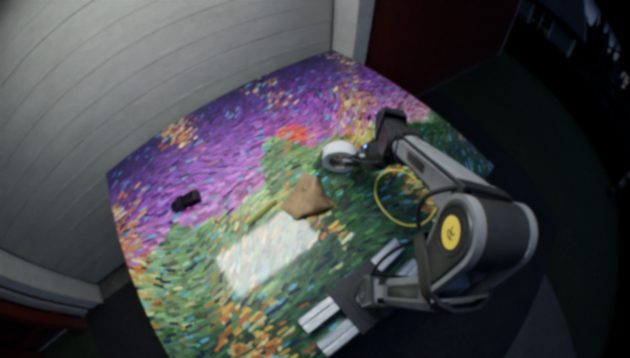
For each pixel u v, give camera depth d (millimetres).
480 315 1146
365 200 658
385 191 668
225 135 809
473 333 1096
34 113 427
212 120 854
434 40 1415
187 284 572
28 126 430
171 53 714
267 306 541
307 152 749
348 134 778
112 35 487
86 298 1159
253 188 697
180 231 645
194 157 772
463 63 2223
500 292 1189
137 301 1352
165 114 920
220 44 817
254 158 750
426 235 198
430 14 1102
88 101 603
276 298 549
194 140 811
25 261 696
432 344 1122
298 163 730
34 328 809
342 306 489
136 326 1264
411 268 526
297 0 809
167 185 725
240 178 717
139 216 677
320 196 617
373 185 680
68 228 895
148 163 780
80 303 1120
